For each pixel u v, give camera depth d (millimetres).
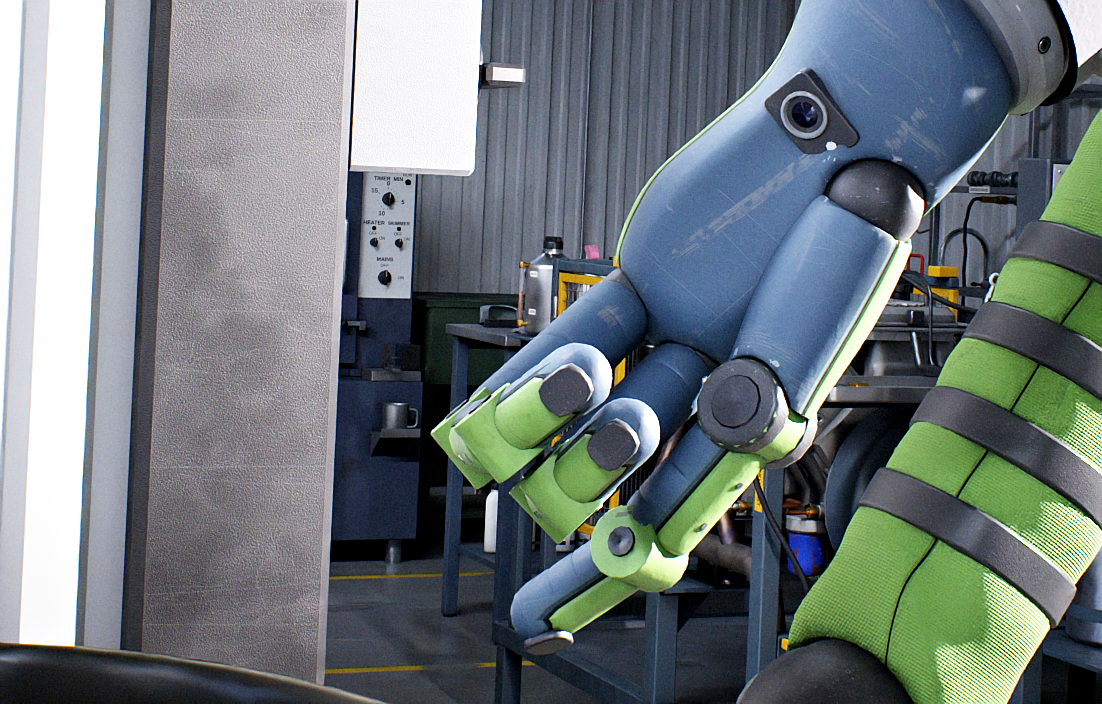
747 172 530
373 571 7817
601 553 521
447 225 9083
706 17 9521
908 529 777
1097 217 799
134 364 1120
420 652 6507
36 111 1100
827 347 514
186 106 1112
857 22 518
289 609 1132
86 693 656
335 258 1142
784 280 518
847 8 520
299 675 1134
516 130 9198
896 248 518
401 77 1165
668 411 524
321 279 1139
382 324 8098
